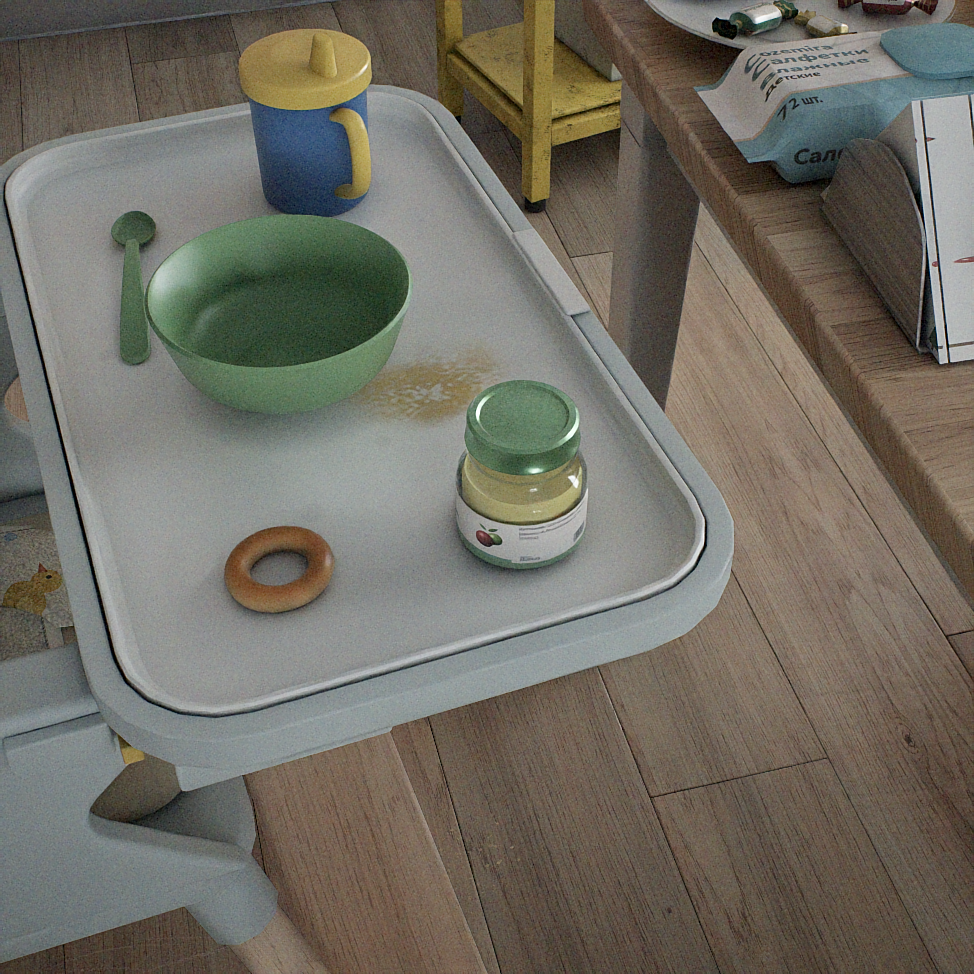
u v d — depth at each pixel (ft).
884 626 5.319
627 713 5.037
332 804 3.435
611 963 4.360
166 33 8.727
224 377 2.226
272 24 8.804
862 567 5.533
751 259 2.824
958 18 3.427
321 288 2.537
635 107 3.748
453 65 7.533
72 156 2.953
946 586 5.459
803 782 4.828
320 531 2.207
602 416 2.397
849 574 5.507
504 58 7.431
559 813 4.744
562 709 5.051
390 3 9.001
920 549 5.599
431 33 8.707
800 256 2.717
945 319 2.468
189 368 2.262
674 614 2.042
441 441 2.354
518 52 7.478
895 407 2.404
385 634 2.059
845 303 2.611
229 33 8.721
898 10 3.254
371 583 2.130
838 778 4.845
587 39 7.305
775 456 5.986
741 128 2.886
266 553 2.155
